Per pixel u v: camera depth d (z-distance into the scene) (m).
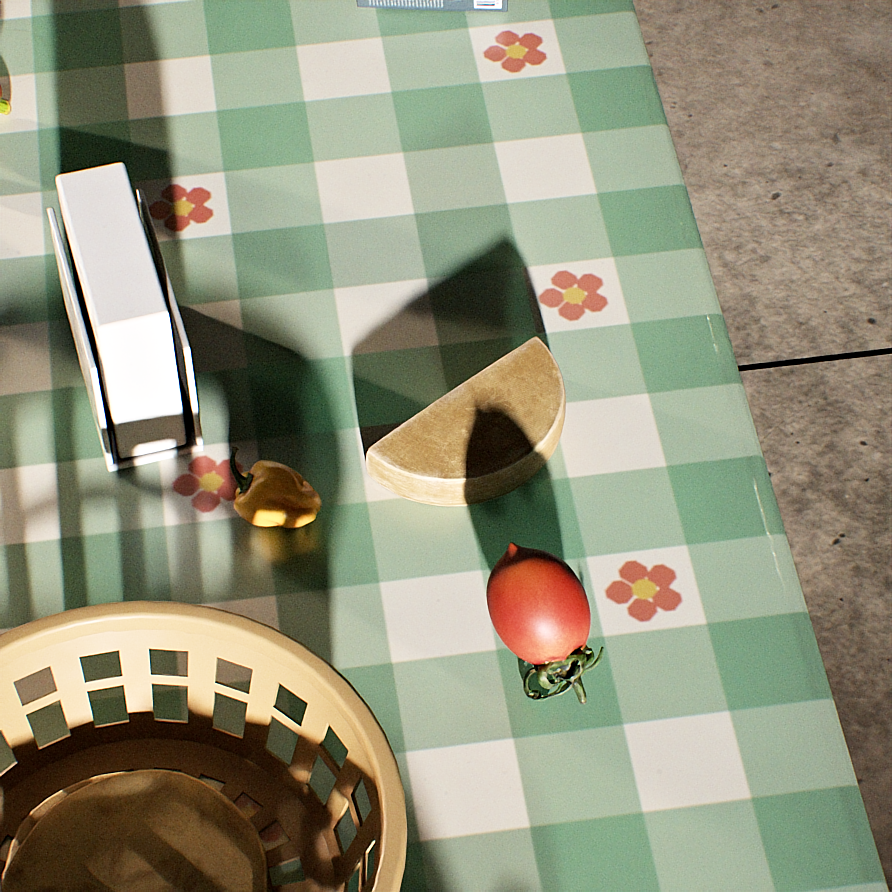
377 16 1.827
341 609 1.490
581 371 1.606
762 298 2.672
